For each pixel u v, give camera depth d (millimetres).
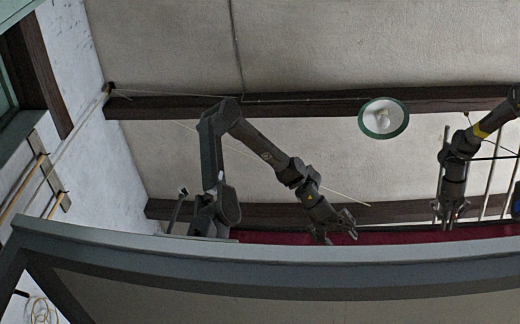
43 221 671
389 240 1763
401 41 2343
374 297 633
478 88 2464
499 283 626
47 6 1808
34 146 1672
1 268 562
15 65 1707
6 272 559
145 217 2888
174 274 622
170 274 621
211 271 634
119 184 2560
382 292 626
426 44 2355
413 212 2858
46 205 1740
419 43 2351
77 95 2129
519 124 2639
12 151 1535
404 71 2443
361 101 2382
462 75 2457
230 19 2261
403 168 2815
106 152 2426
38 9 1731
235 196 867
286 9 2238
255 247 670
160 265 634
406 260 650
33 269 655
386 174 2838
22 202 1546
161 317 781
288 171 1181
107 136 2452
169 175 2859
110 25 2258
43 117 1788
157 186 2921
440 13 2258
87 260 621
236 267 644
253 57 2381
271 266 650
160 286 635
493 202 2881
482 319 773
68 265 628
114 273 625
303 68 2420
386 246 674
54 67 1895
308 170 1259
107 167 2424
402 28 2303
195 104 2420
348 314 740
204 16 2250
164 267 632
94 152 2281
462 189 1226
